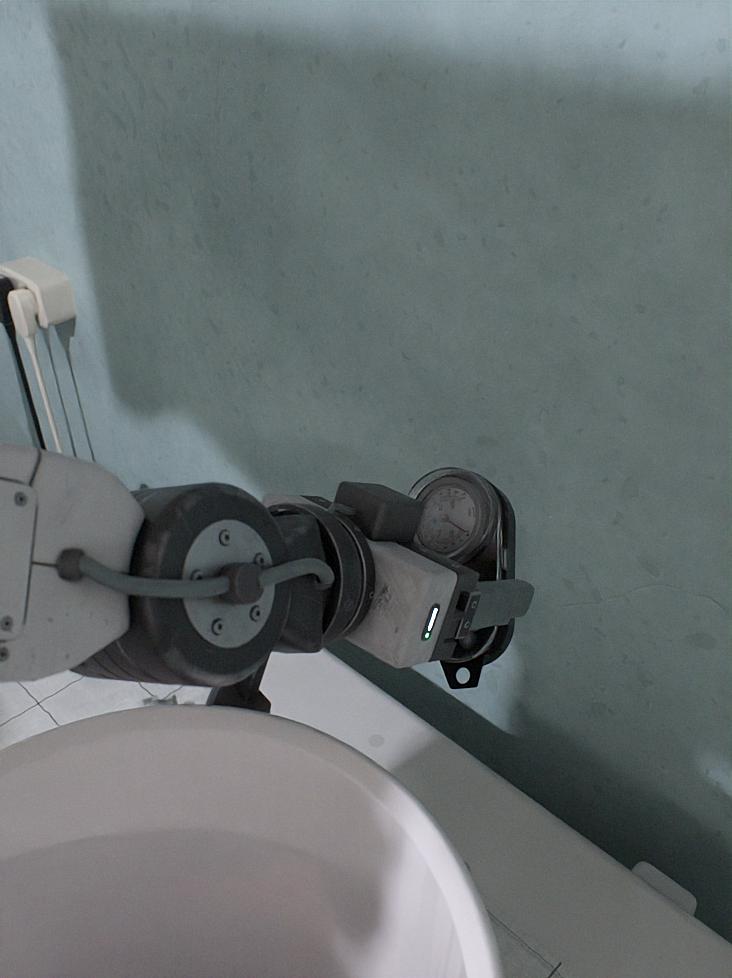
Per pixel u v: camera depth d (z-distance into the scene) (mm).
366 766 401
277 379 889
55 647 283
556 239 586
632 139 519
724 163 488
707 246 514
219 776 443
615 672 720
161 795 450
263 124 742
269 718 424
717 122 481
